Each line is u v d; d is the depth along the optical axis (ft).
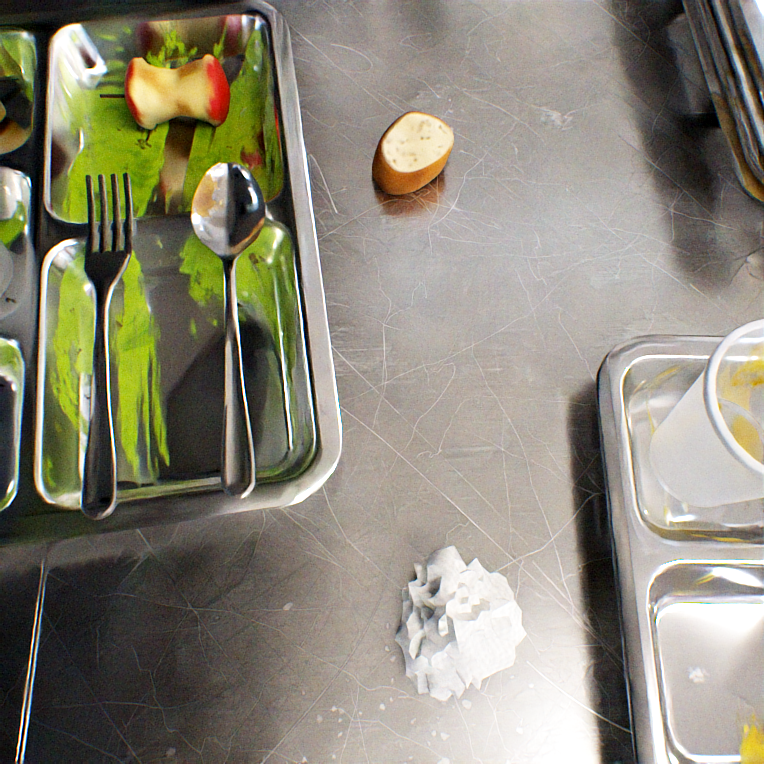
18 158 1.302
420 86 1.528
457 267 1.364
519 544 1.171
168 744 1.044
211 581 1.132
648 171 1.466
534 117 1.508
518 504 1.196
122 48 1.481
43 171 1.294
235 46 1.513
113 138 1.446
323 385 1.158
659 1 1.650
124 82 1.501
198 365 1.268
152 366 1.264
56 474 1.125
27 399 1.131
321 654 1.097
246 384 1.257
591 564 1.163
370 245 1.375
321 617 1.117
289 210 1.282
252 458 1.106
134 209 1.384
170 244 1.286
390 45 1.569
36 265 1.221
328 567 1.146
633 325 1.331
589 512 1.195
